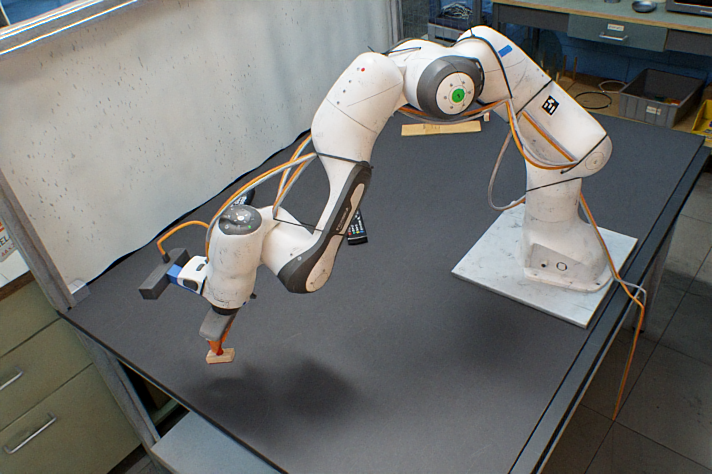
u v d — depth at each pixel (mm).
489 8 3677
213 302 1064
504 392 1150
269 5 1716
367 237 1553
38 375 1620
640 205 1544
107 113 1422
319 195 1720
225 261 997
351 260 1489
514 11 3004
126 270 1546
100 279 1528
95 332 1383
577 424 1992
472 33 1017
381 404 1157
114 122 1445
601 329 1249
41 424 1681
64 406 1720
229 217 989
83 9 1249
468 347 1243
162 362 1293
